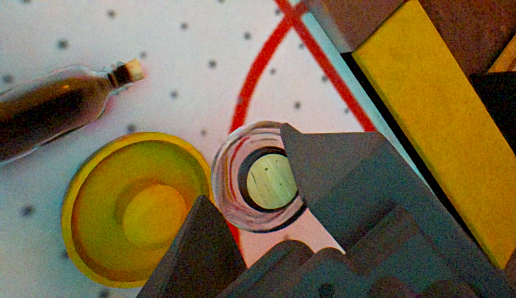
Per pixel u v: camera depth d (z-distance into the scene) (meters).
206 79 0.363
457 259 0.095
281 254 0.086
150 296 0.112
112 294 0.305
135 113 0.331
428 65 0.455
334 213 0.092
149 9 0.349
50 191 0.297
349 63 0.541
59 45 0.313
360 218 0.092
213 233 0.148
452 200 0.449
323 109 0.414
